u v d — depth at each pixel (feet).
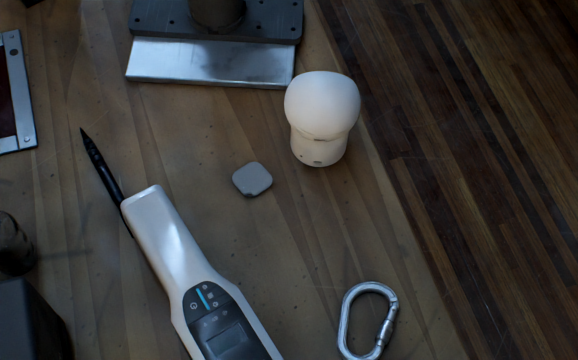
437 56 6.652
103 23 2.641
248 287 2.123
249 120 2.434
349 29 6.794
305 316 2.082
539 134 6.228
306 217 2.249
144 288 2.113
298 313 2.086
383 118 6.270
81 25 2.633
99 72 2.523
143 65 2.500
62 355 1.881
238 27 2.558
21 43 2.567
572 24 6.906
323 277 2.146
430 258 5.591
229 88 2.502
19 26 2.623
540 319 5.358
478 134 6.210
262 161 2.351
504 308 5.395
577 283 5.516
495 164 6.056
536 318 5.361
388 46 6.699
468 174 5.997
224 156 2.357
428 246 5.644
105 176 2.259
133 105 2.453
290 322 2.071
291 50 2.553
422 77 6.519
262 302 2.100
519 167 6.047
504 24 6.882
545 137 6.213
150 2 2.610
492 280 5.509
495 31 6.832
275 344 2.037
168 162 2.339
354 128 2.429
